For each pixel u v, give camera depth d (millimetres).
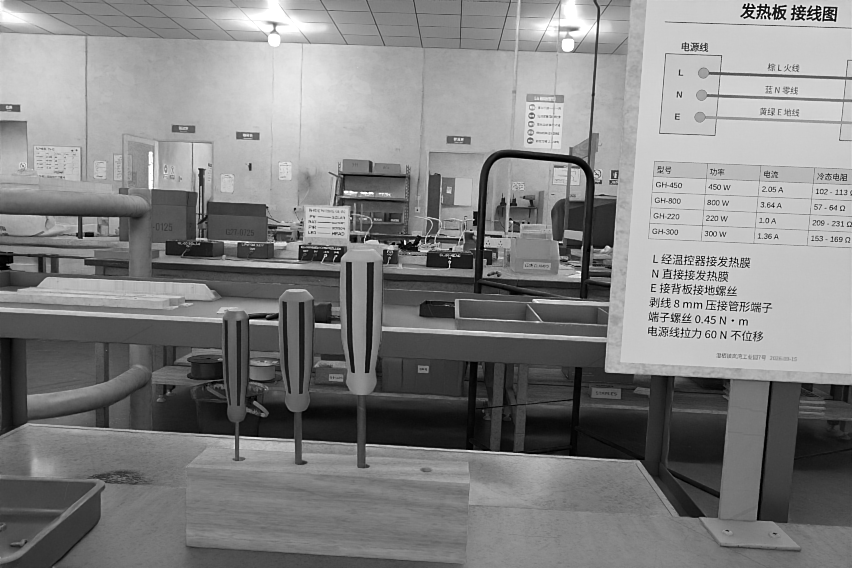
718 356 536
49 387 3726
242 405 478
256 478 471
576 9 8632
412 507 468
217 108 11166
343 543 473
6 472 1114
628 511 1069
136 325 880
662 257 530
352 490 469
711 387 3577
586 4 8417
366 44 10886
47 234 5449
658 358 538
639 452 3085
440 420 3437
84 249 5356
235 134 11196
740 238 526
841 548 519
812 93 513
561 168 11034
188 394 3709
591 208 2626
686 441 3274
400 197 11189
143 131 11252
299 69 11052
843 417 3131
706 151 521
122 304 1168
